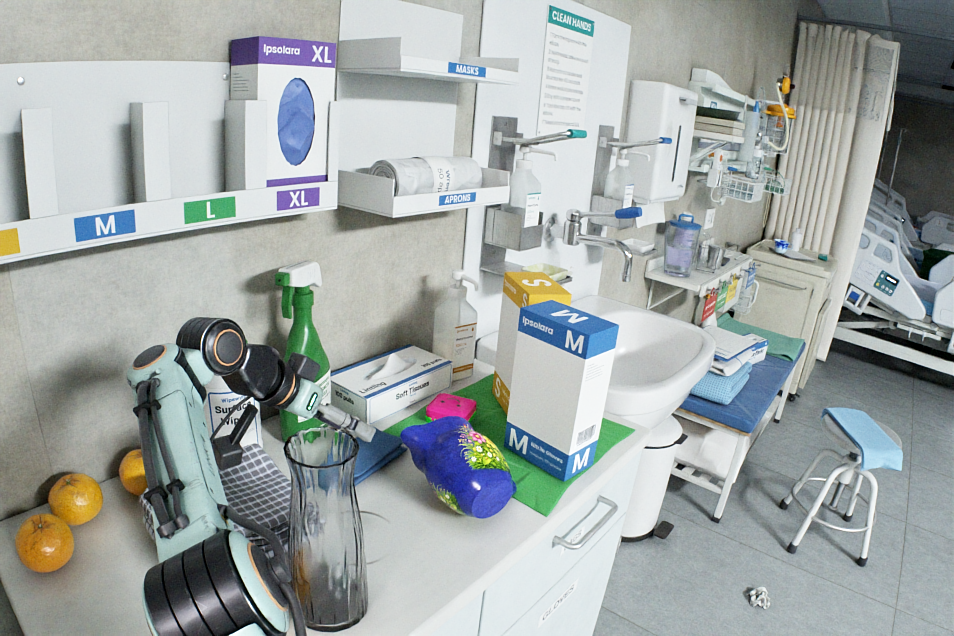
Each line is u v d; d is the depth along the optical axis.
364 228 0.989
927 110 6.689
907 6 3.328
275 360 0.529
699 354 1.340
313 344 0.849
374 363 1.046
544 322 0.805
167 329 0.758
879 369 3.654
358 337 1.053
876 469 2.459
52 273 0.613
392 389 0.965
